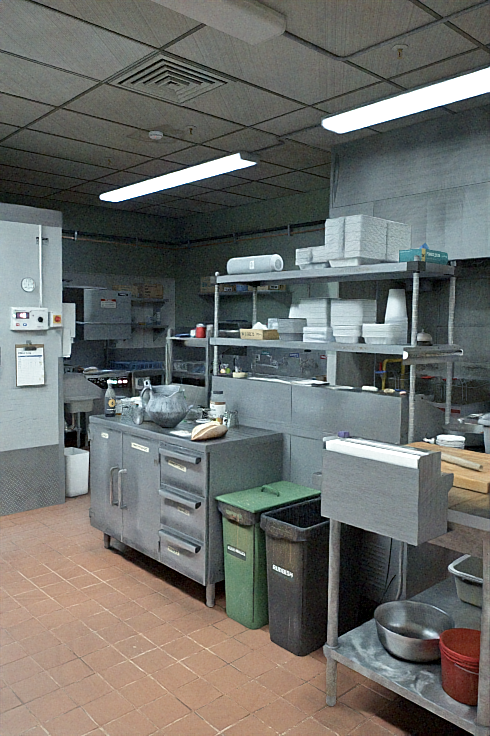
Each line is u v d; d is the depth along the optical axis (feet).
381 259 10.046
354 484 6.319
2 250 14.589
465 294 17.715
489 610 6.046
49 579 11.363
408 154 14.657
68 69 11.561
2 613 10.040
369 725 7.341
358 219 9.639
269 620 9.243
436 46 10.425
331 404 10.226
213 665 8.583
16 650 8.909
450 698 6.617
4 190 22.470
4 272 14.654
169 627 9.634
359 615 10.108
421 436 9.672
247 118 14.218
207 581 10.090
